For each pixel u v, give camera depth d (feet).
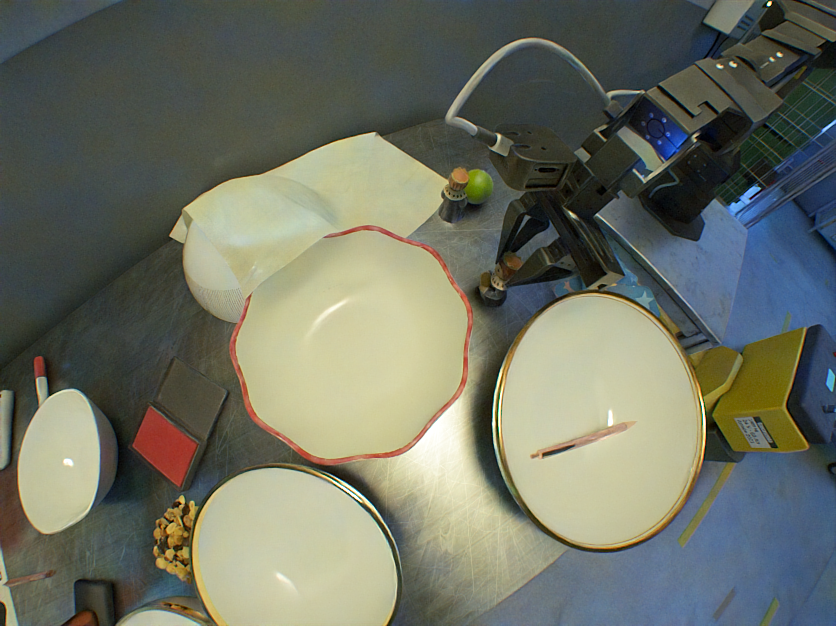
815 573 1.902
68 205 0.834
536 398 0.917
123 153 0.868
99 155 0.798
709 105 0.365
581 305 0.836
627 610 2.276
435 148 1.549
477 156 1.524
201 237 0.929
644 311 0.759
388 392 0.962
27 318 0.993
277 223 0.943
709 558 2.396
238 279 0.901
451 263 1.215
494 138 0.466
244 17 0.745
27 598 0.514
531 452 0.821
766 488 2.683
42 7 0.358
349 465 0.893
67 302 1.140
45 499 0.618
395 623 0.652
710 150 0.457
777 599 1.887
